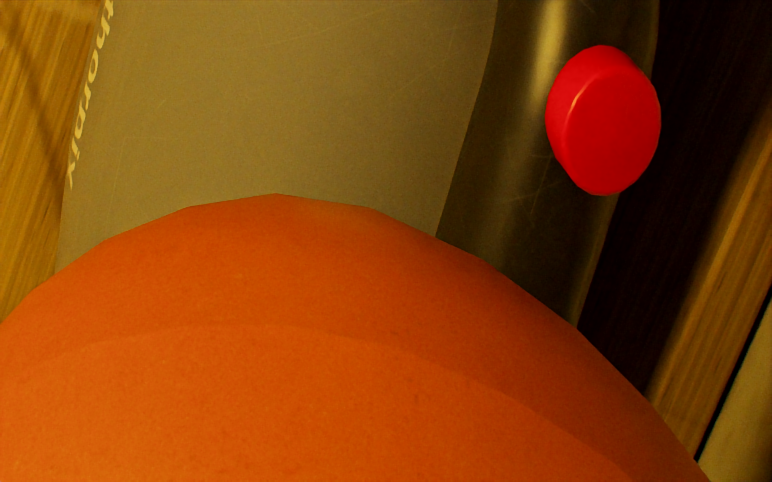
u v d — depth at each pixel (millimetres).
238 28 307
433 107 303
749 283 375
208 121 312
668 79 403
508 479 122
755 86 373
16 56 396
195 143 314
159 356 125
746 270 373
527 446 125
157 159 319
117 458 122
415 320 128
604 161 256
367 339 125
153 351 126
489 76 269
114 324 129
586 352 138
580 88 253
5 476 125
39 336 132
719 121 381
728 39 386
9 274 412
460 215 271
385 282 130
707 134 384
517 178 263
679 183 389
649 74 268
